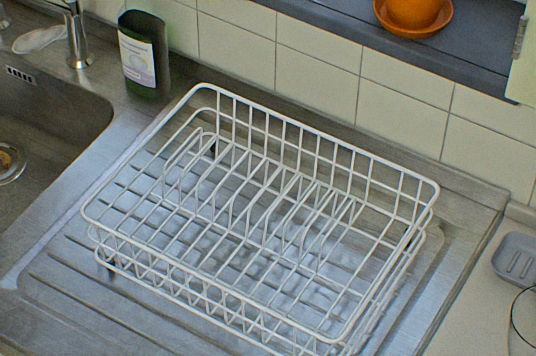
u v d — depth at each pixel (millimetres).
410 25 1524
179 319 1509
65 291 1537
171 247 1595
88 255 1584
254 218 1635
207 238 1608
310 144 1733
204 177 1656
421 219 1473
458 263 1574
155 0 1764
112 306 1523
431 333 1489
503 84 1465
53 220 1620
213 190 1672
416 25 1523
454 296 1534
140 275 1558
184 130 1759
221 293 1540
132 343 1482
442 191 1668
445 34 1534
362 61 1598
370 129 1688
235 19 1689
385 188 1671
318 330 1472
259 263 1577
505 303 1526
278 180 1688
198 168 1703
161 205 1648
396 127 1653
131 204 1651
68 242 1600
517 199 1614
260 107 1617
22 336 1480
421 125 1620
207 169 1566
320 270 1570
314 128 1747
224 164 1708
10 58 1878
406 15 1509
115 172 1525
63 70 1845
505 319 1508
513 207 1612
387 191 1667
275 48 1683
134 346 1478
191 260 1579
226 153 1693
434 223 1631
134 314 1514
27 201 1867
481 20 1556
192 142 1704
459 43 1521
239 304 1527
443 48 1513
